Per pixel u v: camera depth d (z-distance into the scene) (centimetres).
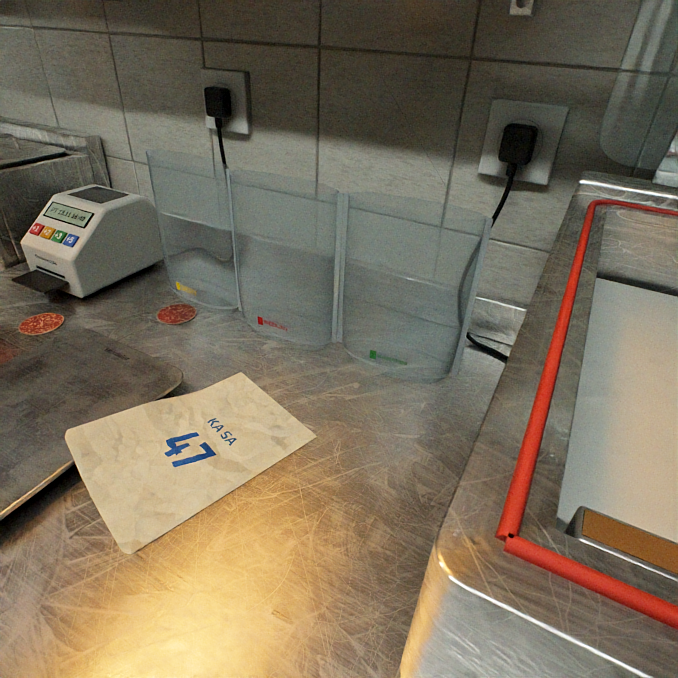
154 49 72.1
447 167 59.8
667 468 23.2
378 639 33.0
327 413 52.3
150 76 74.9
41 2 78.2
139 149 83.9
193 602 34.5
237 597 35.0
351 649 32.4
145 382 51.7
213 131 74.3
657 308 37.3
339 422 51.2
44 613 33.2
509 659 12.3
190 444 47.1
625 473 22.8
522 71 50.9
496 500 13.9
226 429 49.2
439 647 13.8
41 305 68.3
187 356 59.7
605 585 11.6
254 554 37.9
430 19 52.6
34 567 36.0
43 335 62.0
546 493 14.2
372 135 62.4
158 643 32.1
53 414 46.8
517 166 54.6
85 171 86.0
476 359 62.2
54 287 66.8
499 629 11.9
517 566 12.2
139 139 82.7
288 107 66.2
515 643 11.9
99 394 49.7
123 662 31.0
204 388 54.4
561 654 11.2
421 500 43.2
